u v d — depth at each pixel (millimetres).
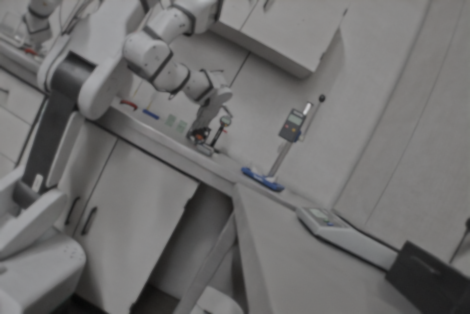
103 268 1373
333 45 1942
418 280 609
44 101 1337
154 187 1354
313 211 964
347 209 1801
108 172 1345
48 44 1892
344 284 503
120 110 1268
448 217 996
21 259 911
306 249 623
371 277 665
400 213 1298
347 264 678
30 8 893
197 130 1680
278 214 866
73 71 957
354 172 1964
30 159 1030
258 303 333
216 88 1167
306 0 1644
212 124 1957
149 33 920
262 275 374
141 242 1369
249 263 448
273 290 339
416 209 1203
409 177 1364
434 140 1299
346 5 1650
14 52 1227
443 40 1570
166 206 1361
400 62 1959
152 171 1350
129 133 1305
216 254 1024
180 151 1277
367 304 449
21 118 1317
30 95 1312
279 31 1653
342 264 652
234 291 2032
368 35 1942
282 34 1654
